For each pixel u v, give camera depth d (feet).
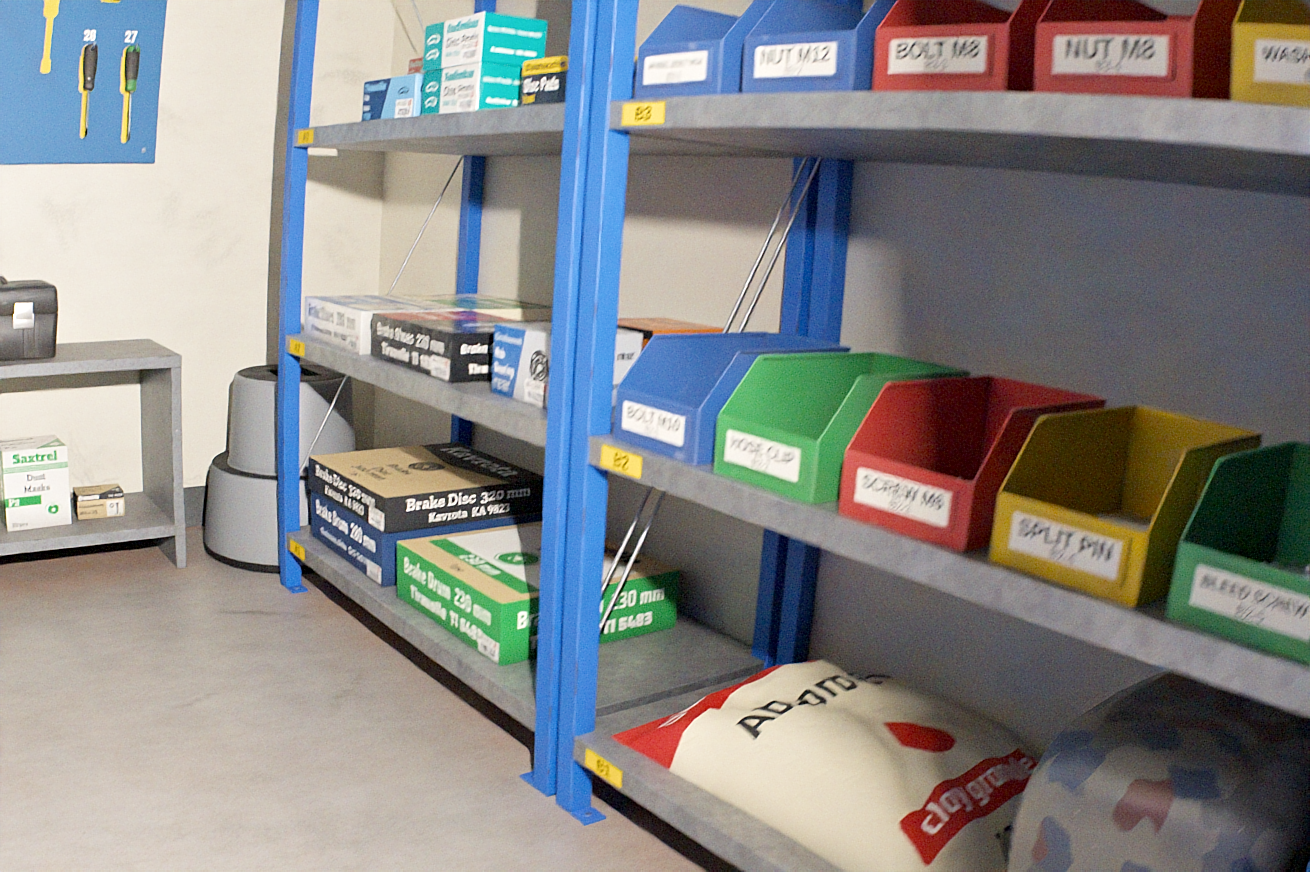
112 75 7.342
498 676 5.371
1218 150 2.557
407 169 8.675
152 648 6.165
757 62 3.700
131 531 7.263
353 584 6.497
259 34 8.056
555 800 4.999
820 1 3.917
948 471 3.956
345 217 8.874
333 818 4.635
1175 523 2.866
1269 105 2.340
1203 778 2.843
